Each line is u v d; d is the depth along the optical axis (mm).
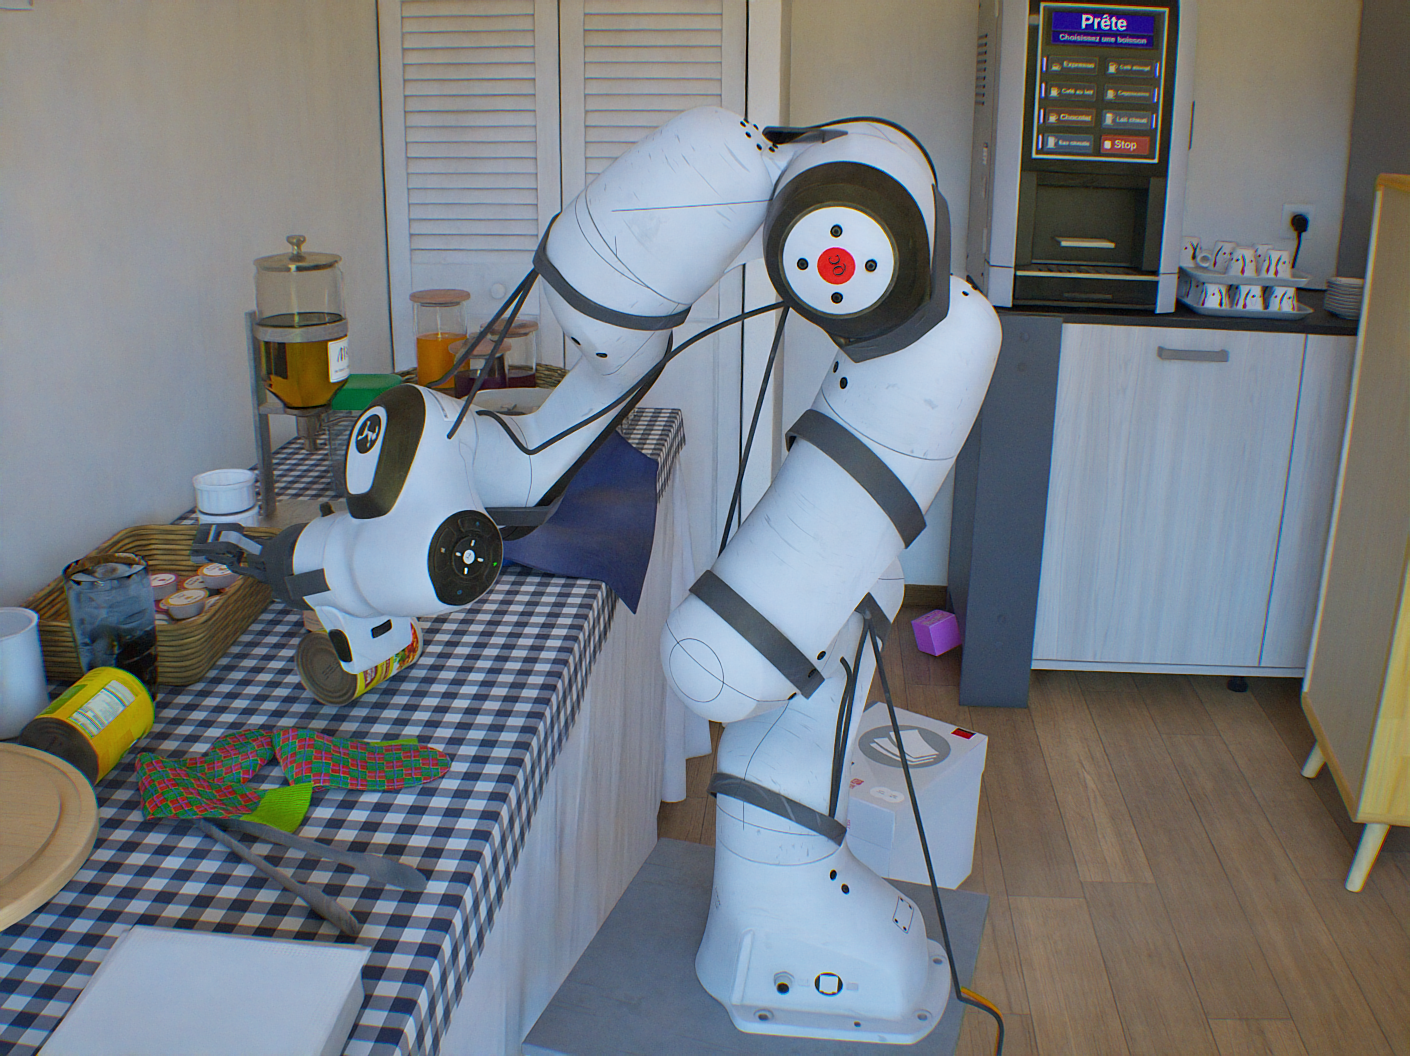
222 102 1850
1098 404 2699
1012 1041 1863
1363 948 2038
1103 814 2467
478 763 1139
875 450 906
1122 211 2697
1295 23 2923
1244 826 2413
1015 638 2850
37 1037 781
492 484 1047
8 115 1333
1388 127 2736
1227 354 2606
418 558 962
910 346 872
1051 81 2525
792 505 952
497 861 1044
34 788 931
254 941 838
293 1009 775
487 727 1203
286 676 1299
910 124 3091
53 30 1403
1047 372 2665
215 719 1207
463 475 1002
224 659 1334
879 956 1062
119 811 1047
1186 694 2958
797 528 948
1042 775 2613
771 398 2592
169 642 1244
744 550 971
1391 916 2118
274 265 1578
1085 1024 1894
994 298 2687
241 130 1920
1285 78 2964
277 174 2064
